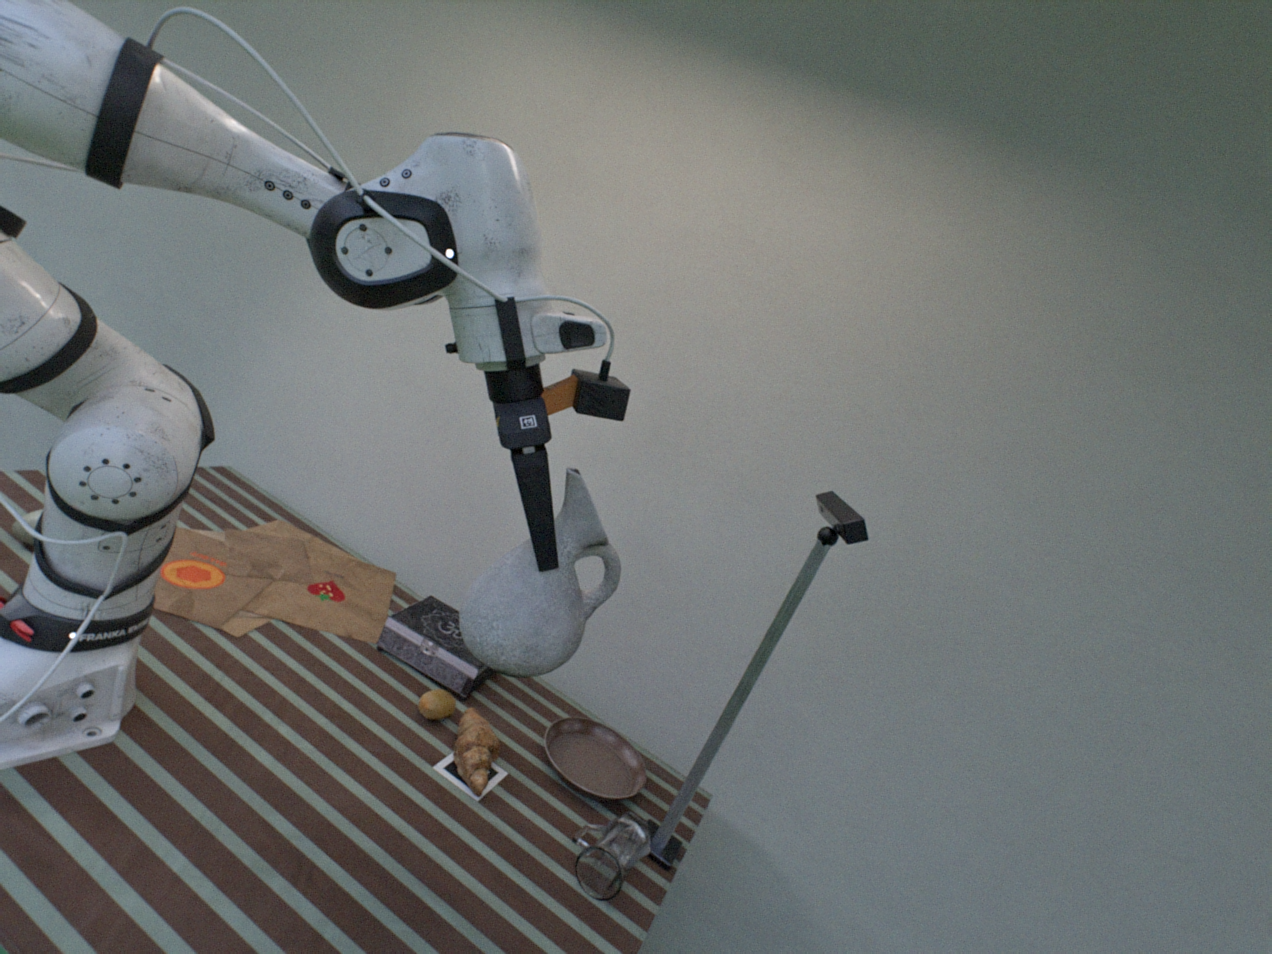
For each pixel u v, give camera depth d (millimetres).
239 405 1546
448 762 920
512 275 531
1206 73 908
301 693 918
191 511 1226
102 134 459
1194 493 930
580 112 1226
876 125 1053
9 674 645
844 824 1111
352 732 893
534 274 547
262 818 718
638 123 1188
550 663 635
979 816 1040
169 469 610
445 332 1345
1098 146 953
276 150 570
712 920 1197
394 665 1068
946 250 1026
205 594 1018
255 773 766
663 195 1177
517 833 857
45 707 662
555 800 944
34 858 585
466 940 692
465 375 1332
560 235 1249
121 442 581
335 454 1454
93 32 449
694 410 1173
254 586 1090
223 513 1270
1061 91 966
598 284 1226
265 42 1478
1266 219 892
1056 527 989
